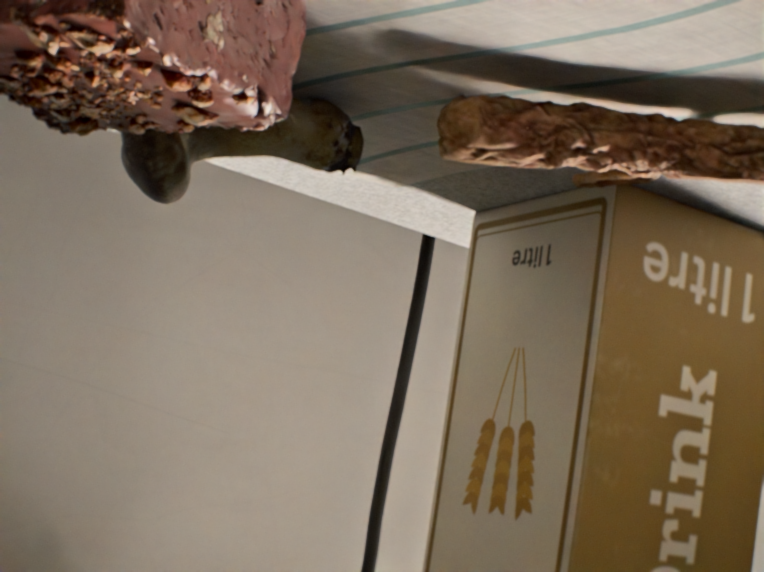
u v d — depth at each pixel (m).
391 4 0.239
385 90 0.290
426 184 0.369
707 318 0.345
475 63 0.264
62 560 0.438
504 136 0.263
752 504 0.348
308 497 0.505
